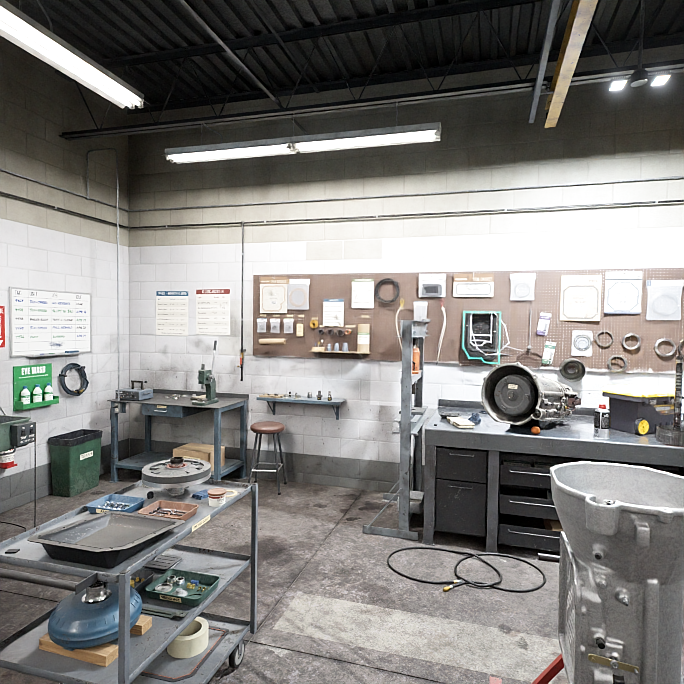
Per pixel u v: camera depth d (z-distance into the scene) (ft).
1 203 14.148
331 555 11.982
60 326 16.092
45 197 15.507
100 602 6.033
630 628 4.795
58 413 16.167
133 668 5.658
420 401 15.346
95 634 5.717
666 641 4.784
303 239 17.063
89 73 9.897
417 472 15.450
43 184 15.442
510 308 15.150
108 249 18.068
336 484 17.037
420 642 8.775
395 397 16.354
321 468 17.182
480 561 11.809
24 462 15.046
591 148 14.476
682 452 10.972
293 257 17.190
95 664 5.721
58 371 16.119
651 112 14.028
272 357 17.556
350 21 13.161
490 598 10.225
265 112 14.058
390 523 13.956
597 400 14.658
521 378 12.272
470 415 14.436
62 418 16.335
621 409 12.532
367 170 16.351
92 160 17.282
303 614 9.552
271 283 17.265
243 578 10.859
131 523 6.599
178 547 8.576
